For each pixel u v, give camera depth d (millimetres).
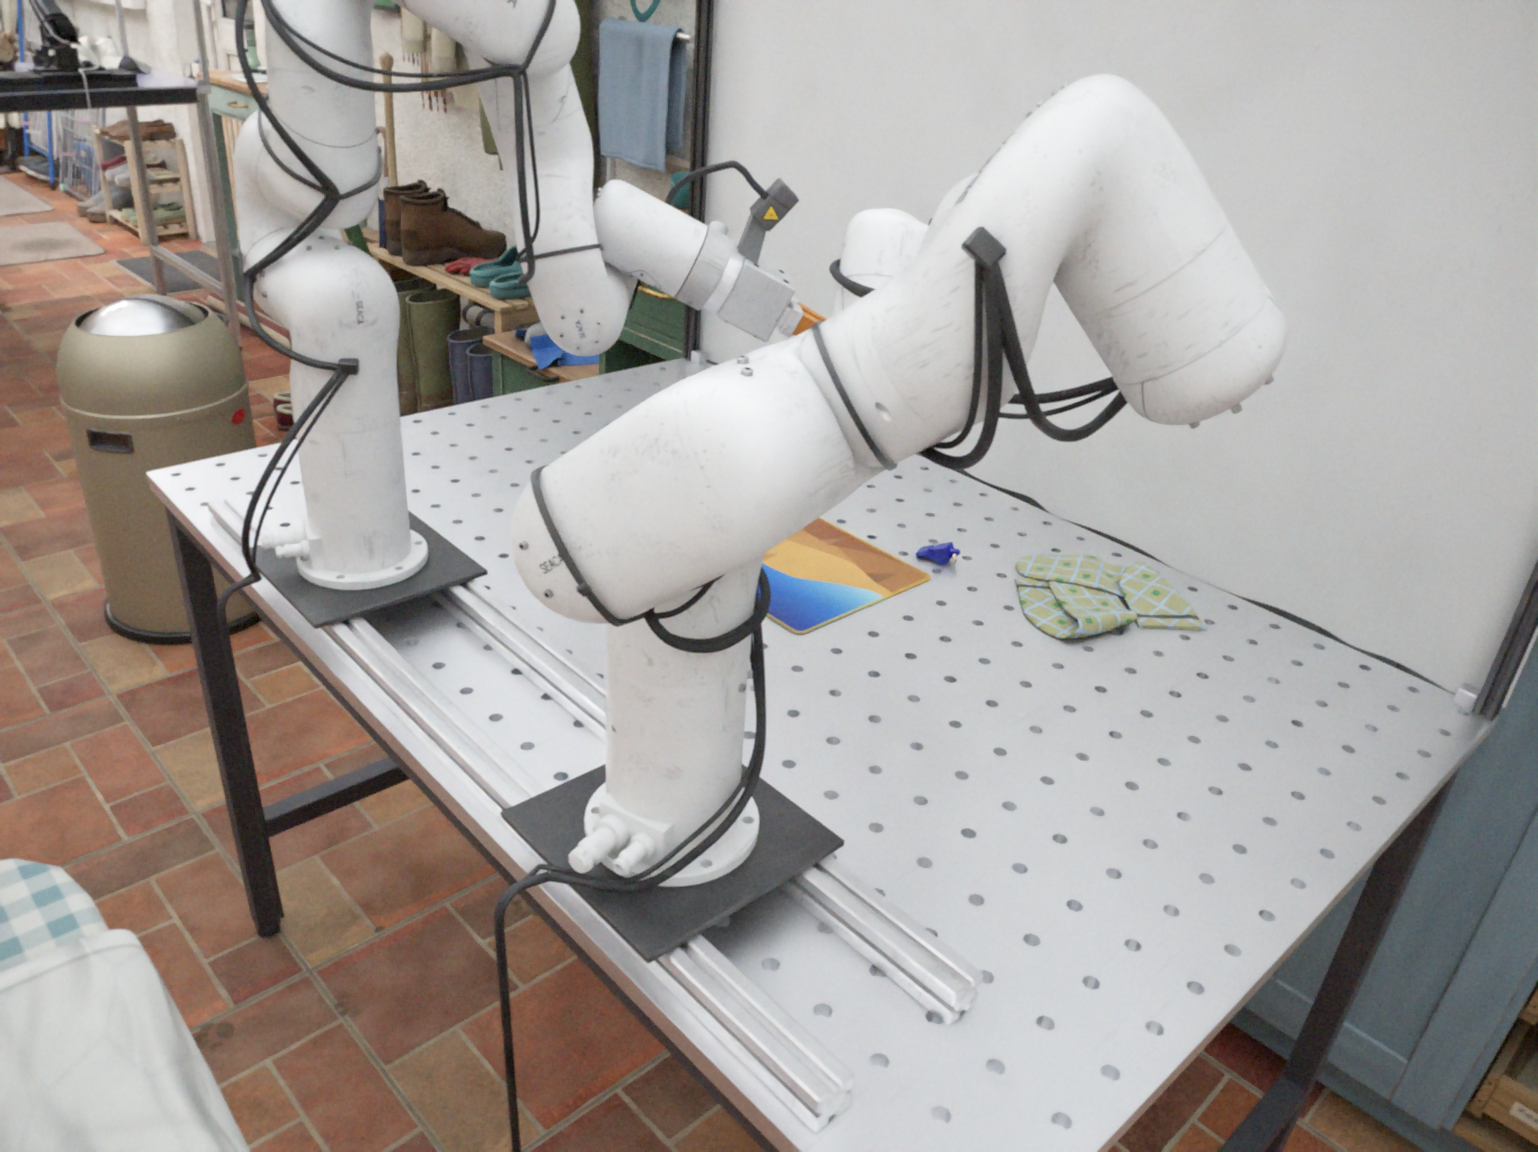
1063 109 504
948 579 1276
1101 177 502
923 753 993
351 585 1088
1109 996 768
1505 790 1262
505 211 3372
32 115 6213
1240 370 538
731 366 565
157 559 2296
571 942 836
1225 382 541
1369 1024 1470
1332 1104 1589
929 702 1062
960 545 1352
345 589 1090
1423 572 1143
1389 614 1178
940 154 1431
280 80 900
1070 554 1353
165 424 2177
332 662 1047
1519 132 968
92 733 2107
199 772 2035
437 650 1077
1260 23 1105
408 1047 1568
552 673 1007
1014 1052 723
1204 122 1176
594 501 584
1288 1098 1340
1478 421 1066
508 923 1783
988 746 1008
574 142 1015
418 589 1102
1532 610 1044
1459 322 1048
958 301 519
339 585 1087
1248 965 801
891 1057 713
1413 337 1087
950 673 1108
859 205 1554
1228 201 1180
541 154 1005
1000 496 1486
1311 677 1148
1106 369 1339
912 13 1406
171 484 1343
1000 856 884
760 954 780
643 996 747
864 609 1204
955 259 518
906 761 981
